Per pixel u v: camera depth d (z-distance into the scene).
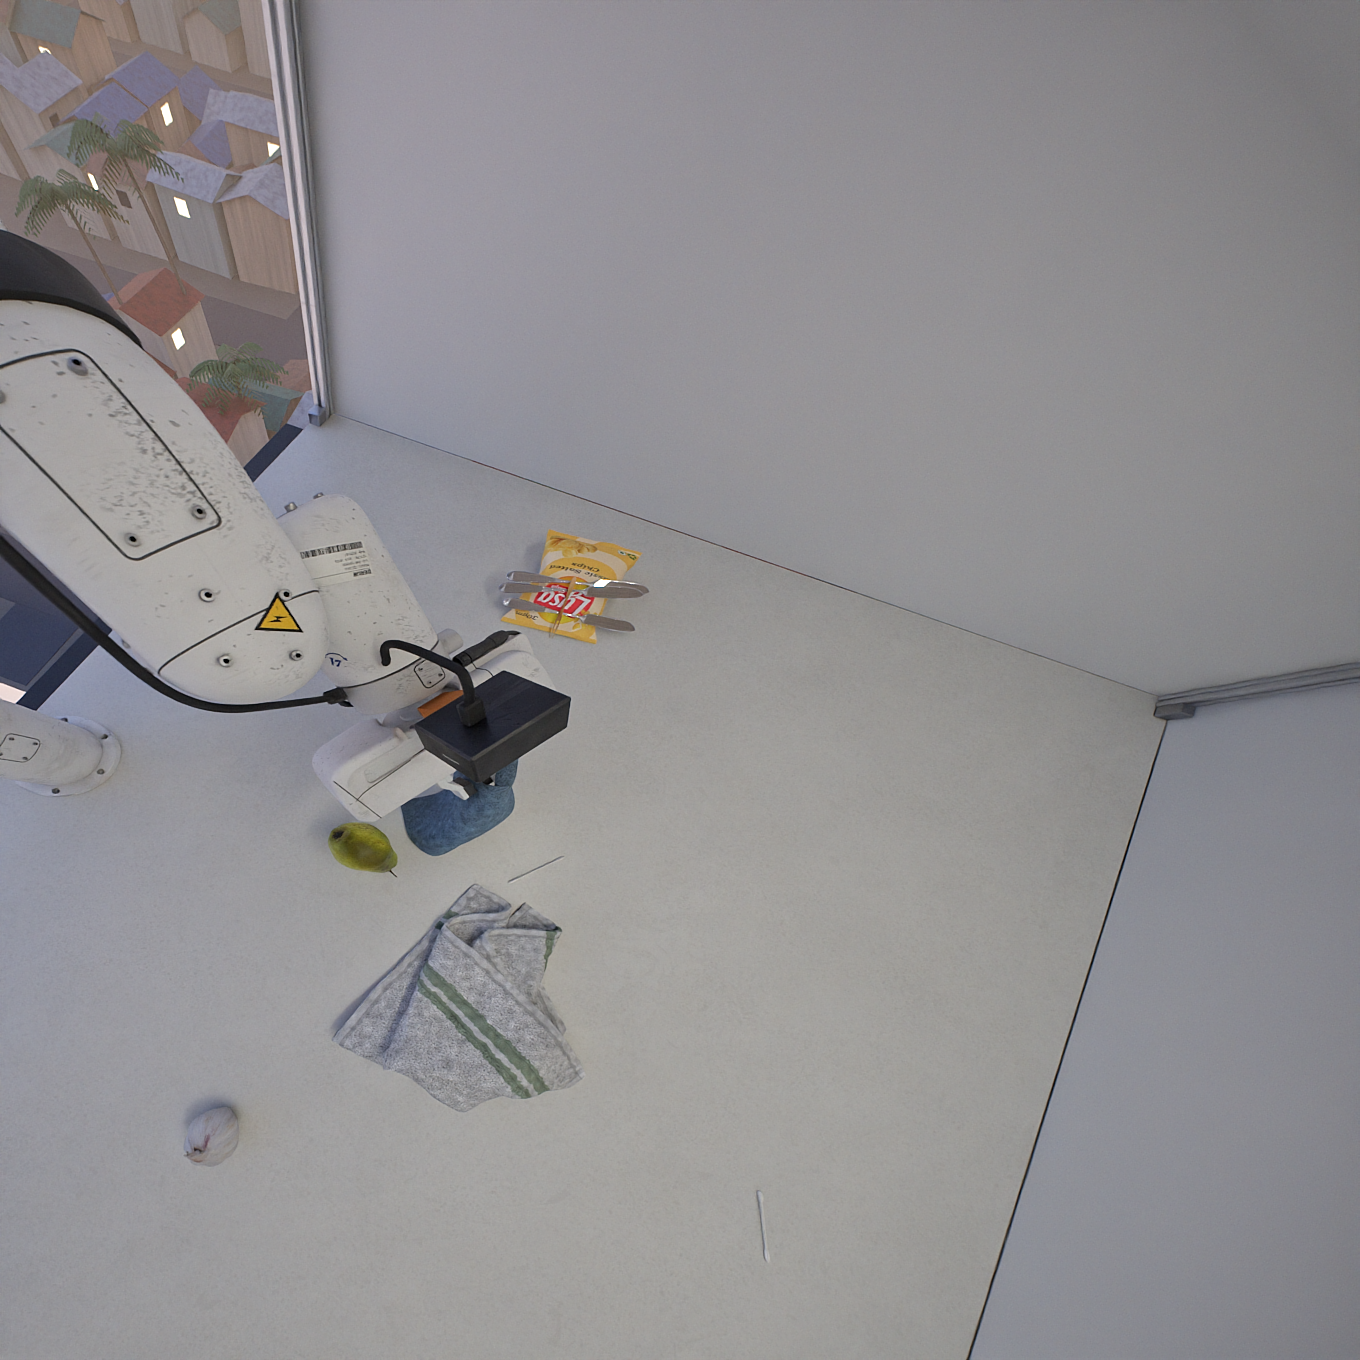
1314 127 0.221
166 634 0.134
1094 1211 0.376
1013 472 0.388
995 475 0.394
